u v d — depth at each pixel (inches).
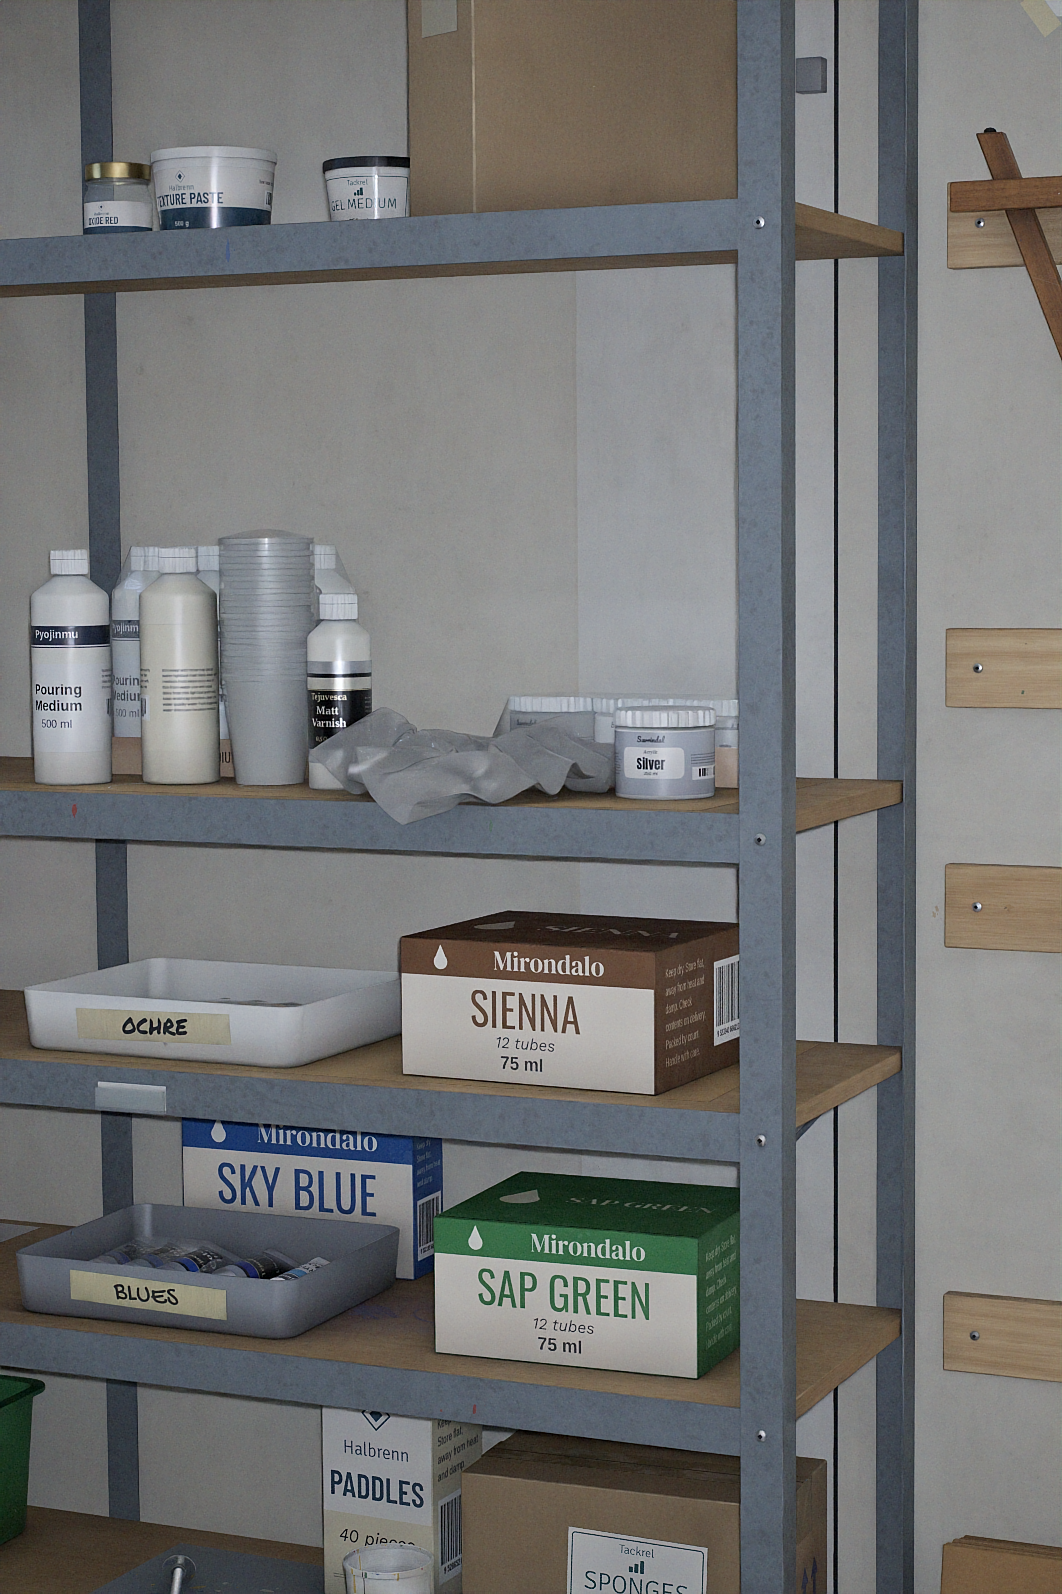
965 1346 108.18
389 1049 108.08
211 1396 122.07
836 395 108.00
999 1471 108.78
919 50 105.75
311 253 99.44
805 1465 108.65
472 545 114.29
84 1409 124.62
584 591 112.58
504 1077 101.14
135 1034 106.59
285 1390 103.36
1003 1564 106.14
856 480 107.95
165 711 106.98
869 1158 109.83
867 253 104.56
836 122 107.18
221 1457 122.11
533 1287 101.68
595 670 112.66
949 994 108.10
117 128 119.08
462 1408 100.64
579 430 112.13
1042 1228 107.40
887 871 107.74
